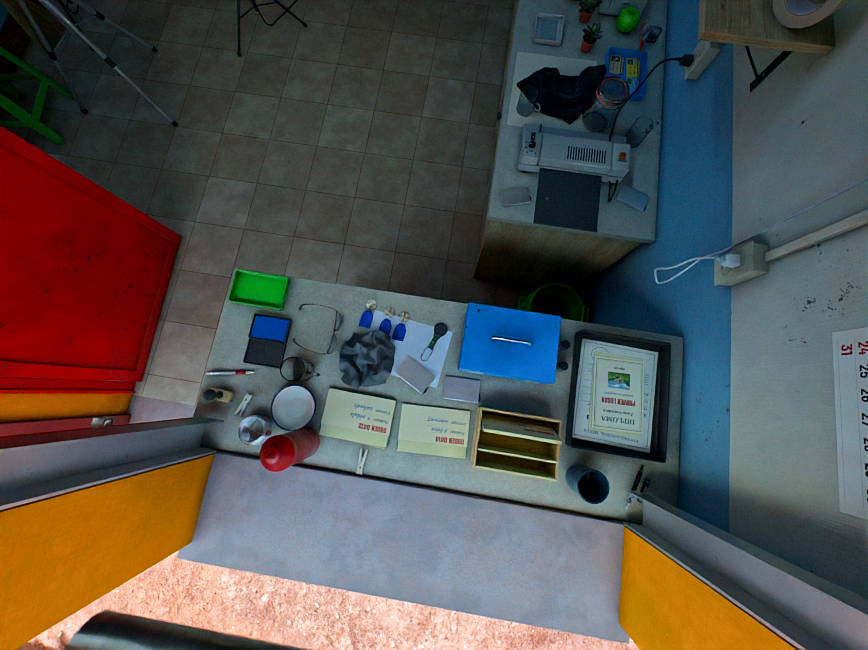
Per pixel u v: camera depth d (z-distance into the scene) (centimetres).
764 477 73.6
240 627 174.2
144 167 221.2
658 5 148.1
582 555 92.8
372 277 206.6
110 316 174.3
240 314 107.7
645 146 136.0
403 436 99.9
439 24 239.2
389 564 92.8
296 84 231.4
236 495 96.3
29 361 142.5
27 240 136.9
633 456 95.9
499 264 179.2
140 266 187.6
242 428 97.5
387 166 219.8
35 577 56.4
